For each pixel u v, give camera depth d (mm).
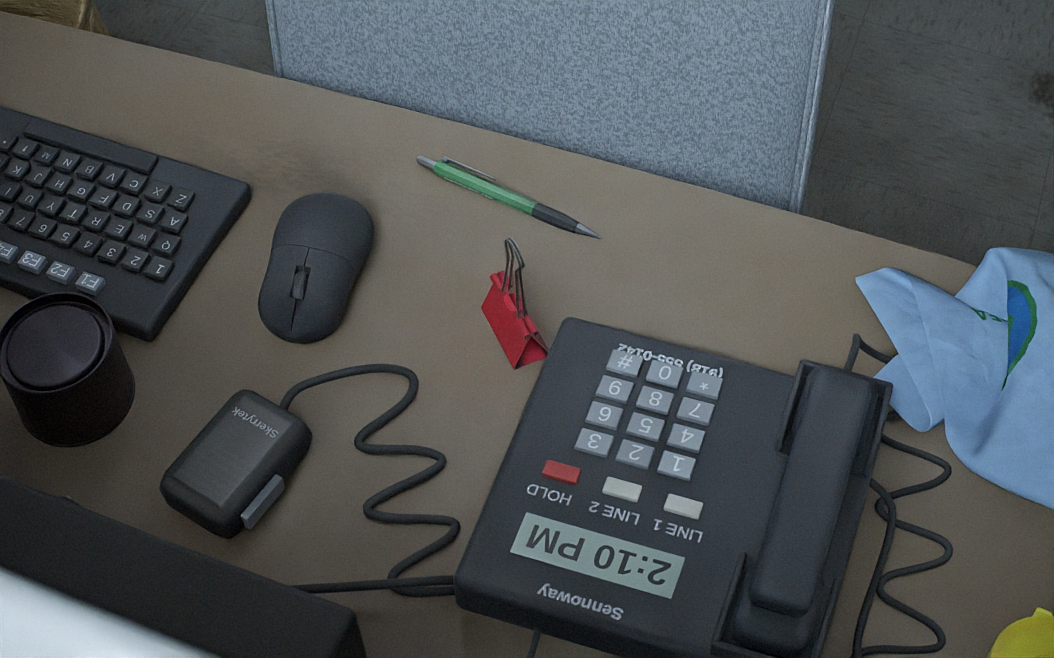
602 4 1098
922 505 909
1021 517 901
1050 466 884
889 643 858
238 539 914
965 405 932
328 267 990
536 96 1186
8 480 837
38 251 1030
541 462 890
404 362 985
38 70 1158
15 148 1081
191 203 1049
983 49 2184
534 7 1120
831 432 841
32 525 819
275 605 788
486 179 1072
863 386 860
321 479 936
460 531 912
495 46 1159
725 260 1023
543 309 1005
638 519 866
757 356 977
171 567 802
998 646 835
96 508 929
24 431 963
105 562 805
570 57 1148
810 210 2013
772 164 1159
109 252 1020
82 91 1141
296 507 925
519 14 1129
